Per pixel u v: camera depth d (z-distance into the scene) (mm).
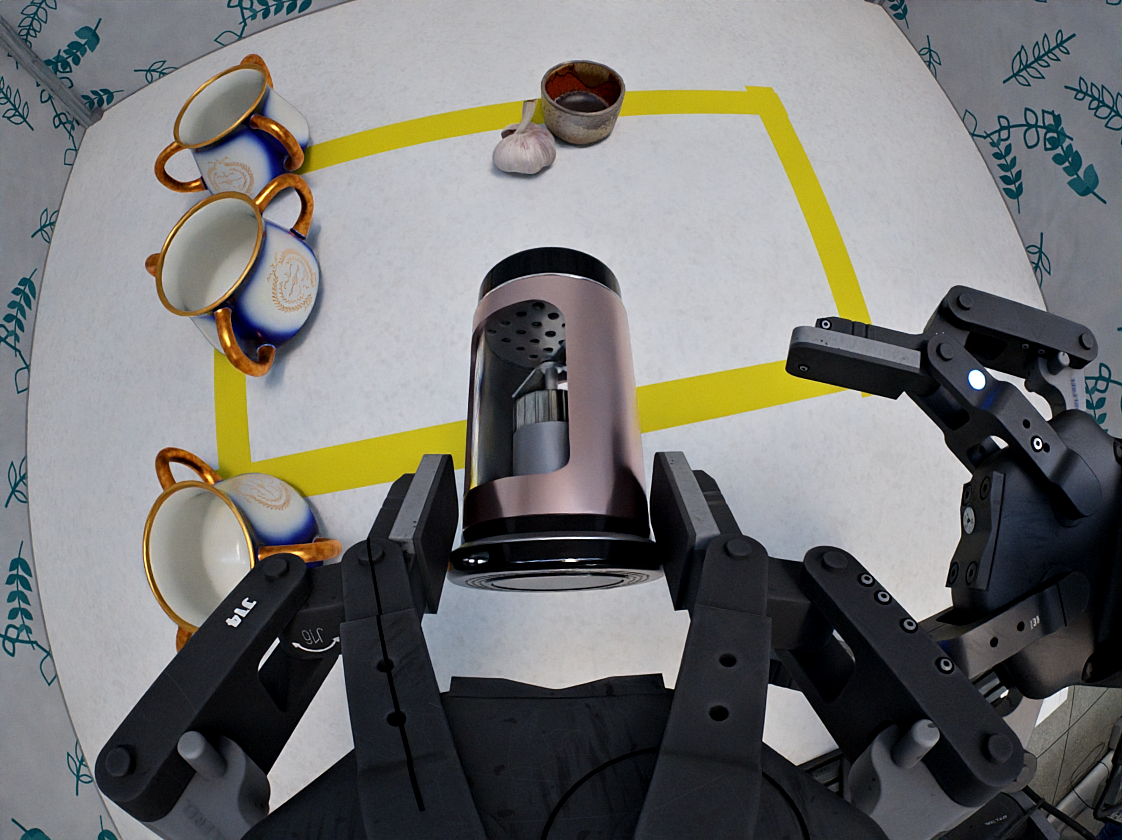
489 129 436
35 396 372
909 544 388
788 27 491
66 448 366
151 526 258
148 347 388
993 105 417
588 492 117
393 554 88
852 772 57
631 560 110
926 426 407
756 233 429
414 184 423
